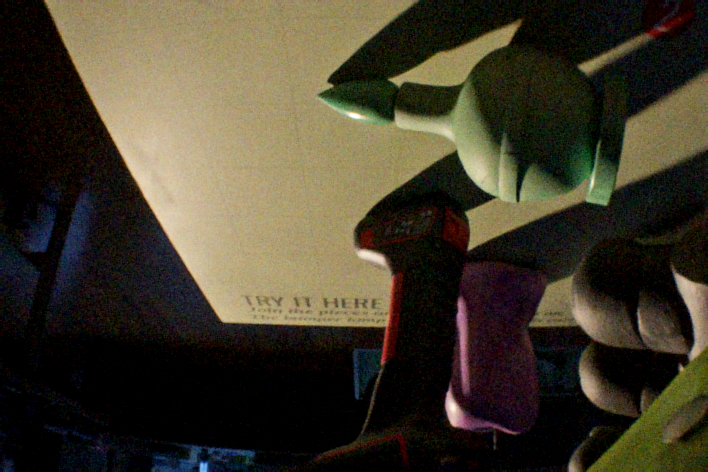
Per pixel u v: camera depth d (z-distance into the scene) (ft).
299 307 1.511
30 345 5.658
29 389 4.081
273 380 12.965
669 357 0.217
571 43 0.656
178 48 0.682
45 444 13.502
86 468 13.259
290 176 0.957
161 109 0.794
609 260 0.200
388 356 0.901
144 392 12.526
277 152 0.895
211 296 1.461
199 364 12.714
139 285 8.496
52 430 5.235
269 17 0.641
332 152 0.894
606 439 0.258
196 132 0.846
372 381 0.937
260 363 12.322
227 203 1.038
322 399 12.560
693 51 0.631
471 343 1.145
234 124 0.830
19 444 13.381
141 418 12.209
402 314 0.920
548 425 14.000
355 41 0.679
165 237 7.008
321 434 12.162
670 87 0.704
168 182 0.974
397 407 0.851
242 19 0.643
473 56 0.694
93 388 12.515
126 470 12.154
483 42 0.670
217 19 0.641
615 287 0.193
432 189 0.984
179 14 0.629
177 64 0.710
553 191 0.621
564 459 13.517
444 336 0.893
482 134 0.596
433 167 0.924
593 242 1.144
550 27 0.635
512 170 0.597
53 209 6.371
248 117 0.816
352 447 0.832
